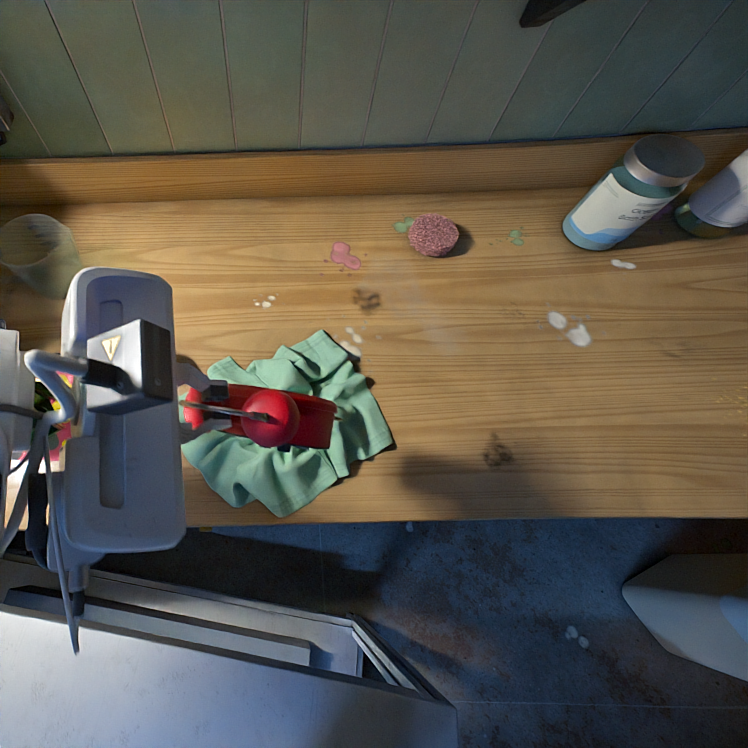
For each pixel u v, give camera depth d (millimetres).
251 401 311
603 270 692
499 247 717
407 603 1289
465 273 696
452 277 693
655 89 627
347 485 558
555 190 767
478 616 1271
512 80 603
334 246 724
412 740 555
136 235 745
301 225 746
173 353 295
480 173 732
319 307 674
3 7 514
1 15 521
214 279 701
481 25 539
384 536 1369
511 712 1178
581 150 696
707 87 628
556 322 654
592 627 1257
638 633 1251
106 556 1362
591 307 664
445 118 652
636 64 593
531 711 1179
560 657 1228
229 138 675
